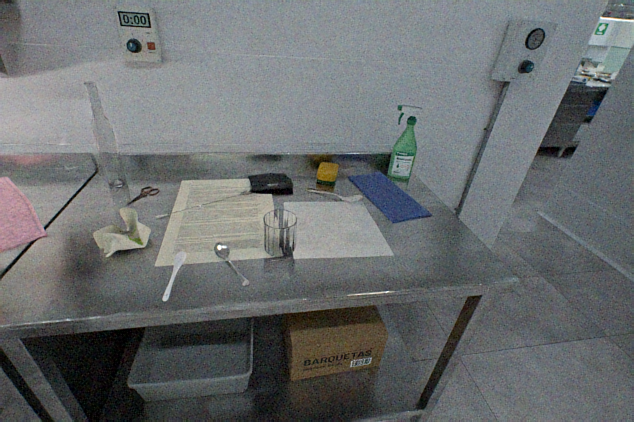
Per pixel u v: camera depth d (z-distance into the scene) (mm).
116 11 889
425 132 1297
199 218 888
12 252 725
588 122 3989
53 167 1060
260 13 982
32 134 1054
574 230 2468
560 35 1178
